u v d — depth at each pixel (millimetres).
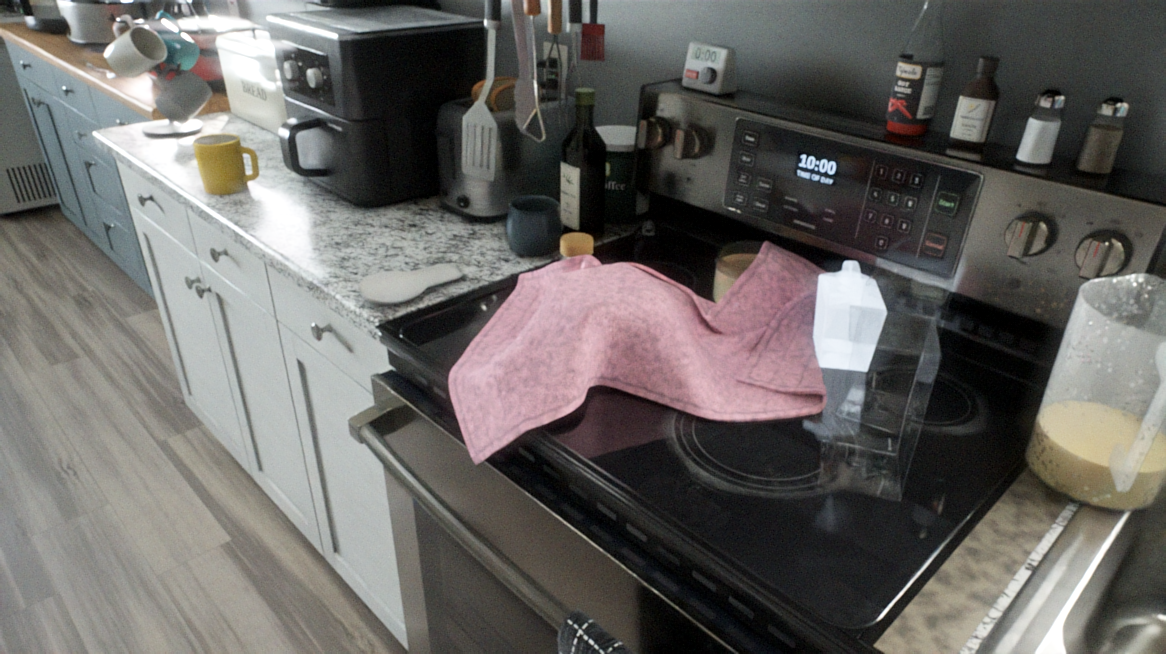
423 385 1044
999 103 1014
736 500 774
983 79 945
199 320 1899
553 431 866
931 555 712
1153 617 895
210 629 1726
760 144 1132
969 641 634
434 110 1453
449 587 1167
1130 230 839
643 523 760
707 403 896
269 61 1769
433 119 1459
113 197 2845
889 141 1003
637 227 1414
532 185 1431
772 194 1138
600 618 855
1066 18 931
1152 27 876
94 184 2995
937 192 968
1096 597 789
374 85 1351
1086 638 844
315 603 1795
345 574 1700
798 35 1182
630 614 808
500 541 970
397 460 985
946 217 970
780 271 1061
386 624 1607
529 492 886
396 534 1226
